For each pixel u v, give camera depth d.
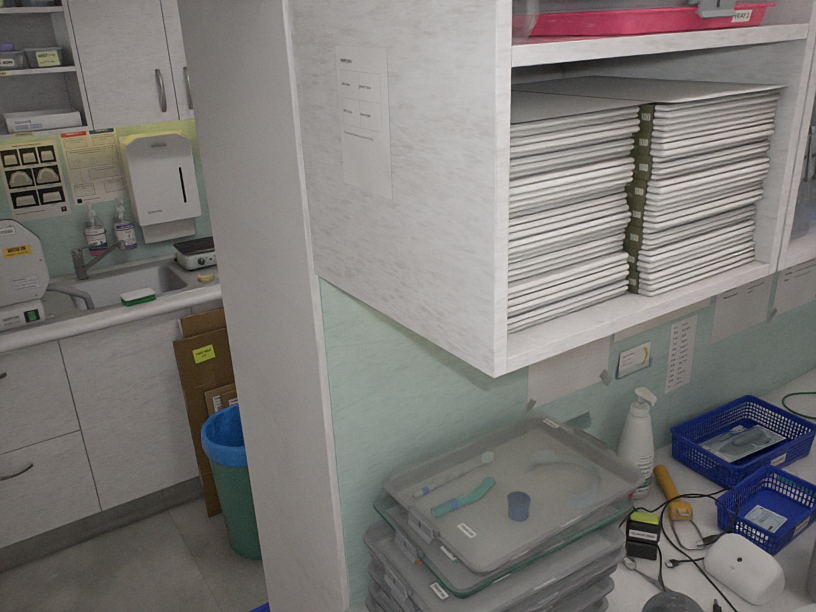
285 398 1.167
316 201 0.890
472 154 0.601
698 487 1.437
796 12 0.769
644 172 0.741
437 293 0.702
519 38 0.705
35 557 2.610
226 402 2.678
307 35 0.802
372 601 1.173
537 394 1.277
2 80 2.562
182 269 2.879
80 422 2.500
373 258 0.798
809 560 1.237
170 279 2.936
